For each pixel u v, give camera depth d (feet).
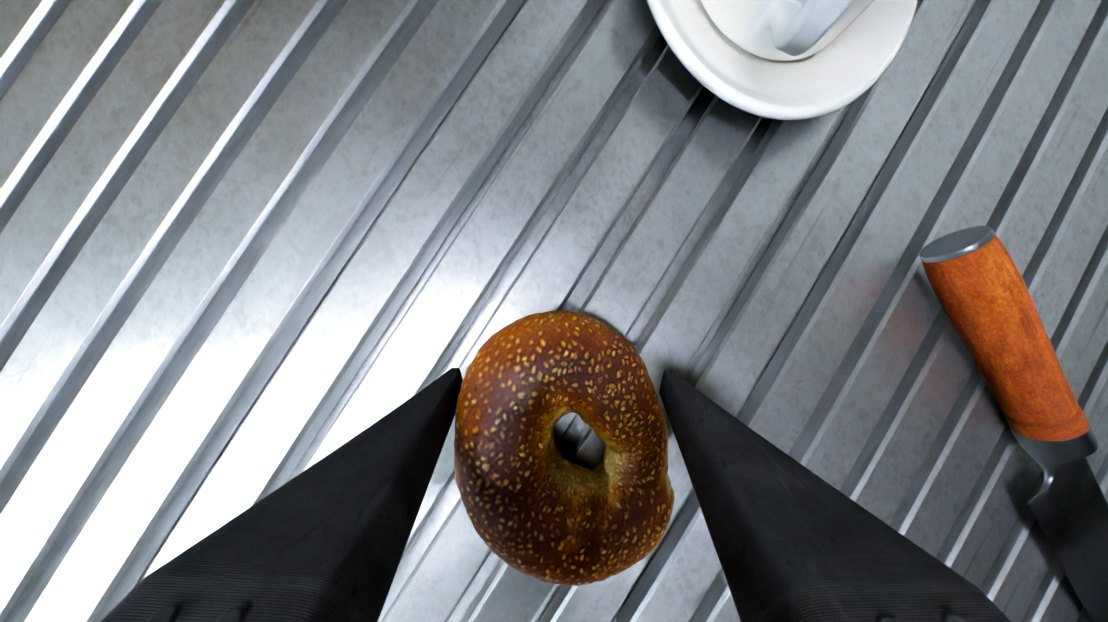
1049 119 0.485
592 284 0.463
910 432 0.451
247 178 0.396
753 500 0.210
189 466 0.390
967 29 0.488
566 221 0.421
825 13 0.269
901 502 0.469
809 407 0.441
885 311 0.457
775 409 0.438
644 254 0.428
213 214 0.393
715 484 0.245
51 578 0.403
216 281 0.393
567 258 0.421
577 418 0.459
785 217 0.483
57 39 0.382
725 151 0.437
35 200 0.379
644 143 0.429
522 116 0.442
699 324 0.432
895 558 0.173
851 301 0.447
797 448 0.461
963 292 0.398
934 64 0.460
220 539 0.181
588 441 0.420
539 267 0.419
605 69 0.427
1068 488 0.427
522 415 0.318
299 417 0.397
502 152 0.450
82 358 0.386
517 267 0.456
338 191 0.403
